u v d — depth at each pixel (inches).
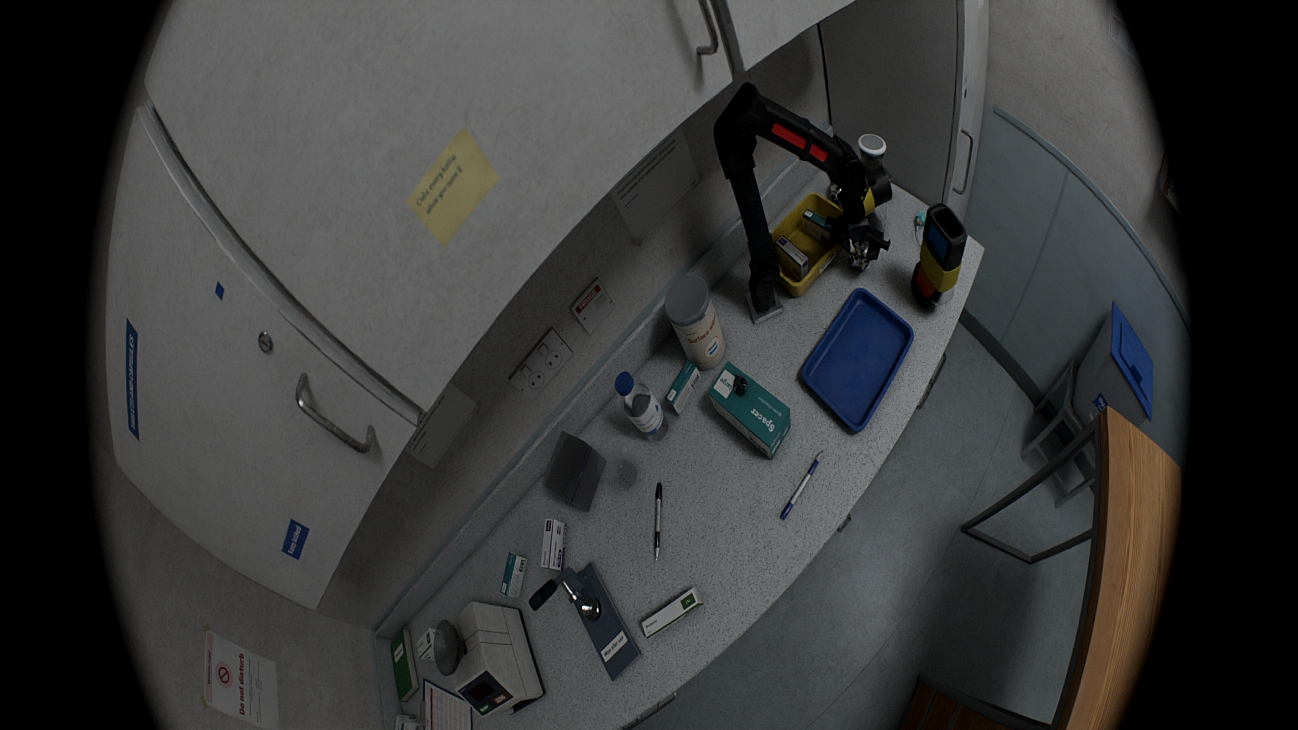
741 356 30.18
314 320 9.91
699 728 42.41
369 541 27.52
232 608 12.24
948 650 27.00
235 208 4.83
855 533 44.82
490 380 27.79
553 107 11.17
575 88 11.18
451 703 27.18
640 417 27.35
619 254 28.69
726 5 11.69
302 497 11.46
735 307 32.81
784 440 25.00
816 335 27.14
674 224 30.06
